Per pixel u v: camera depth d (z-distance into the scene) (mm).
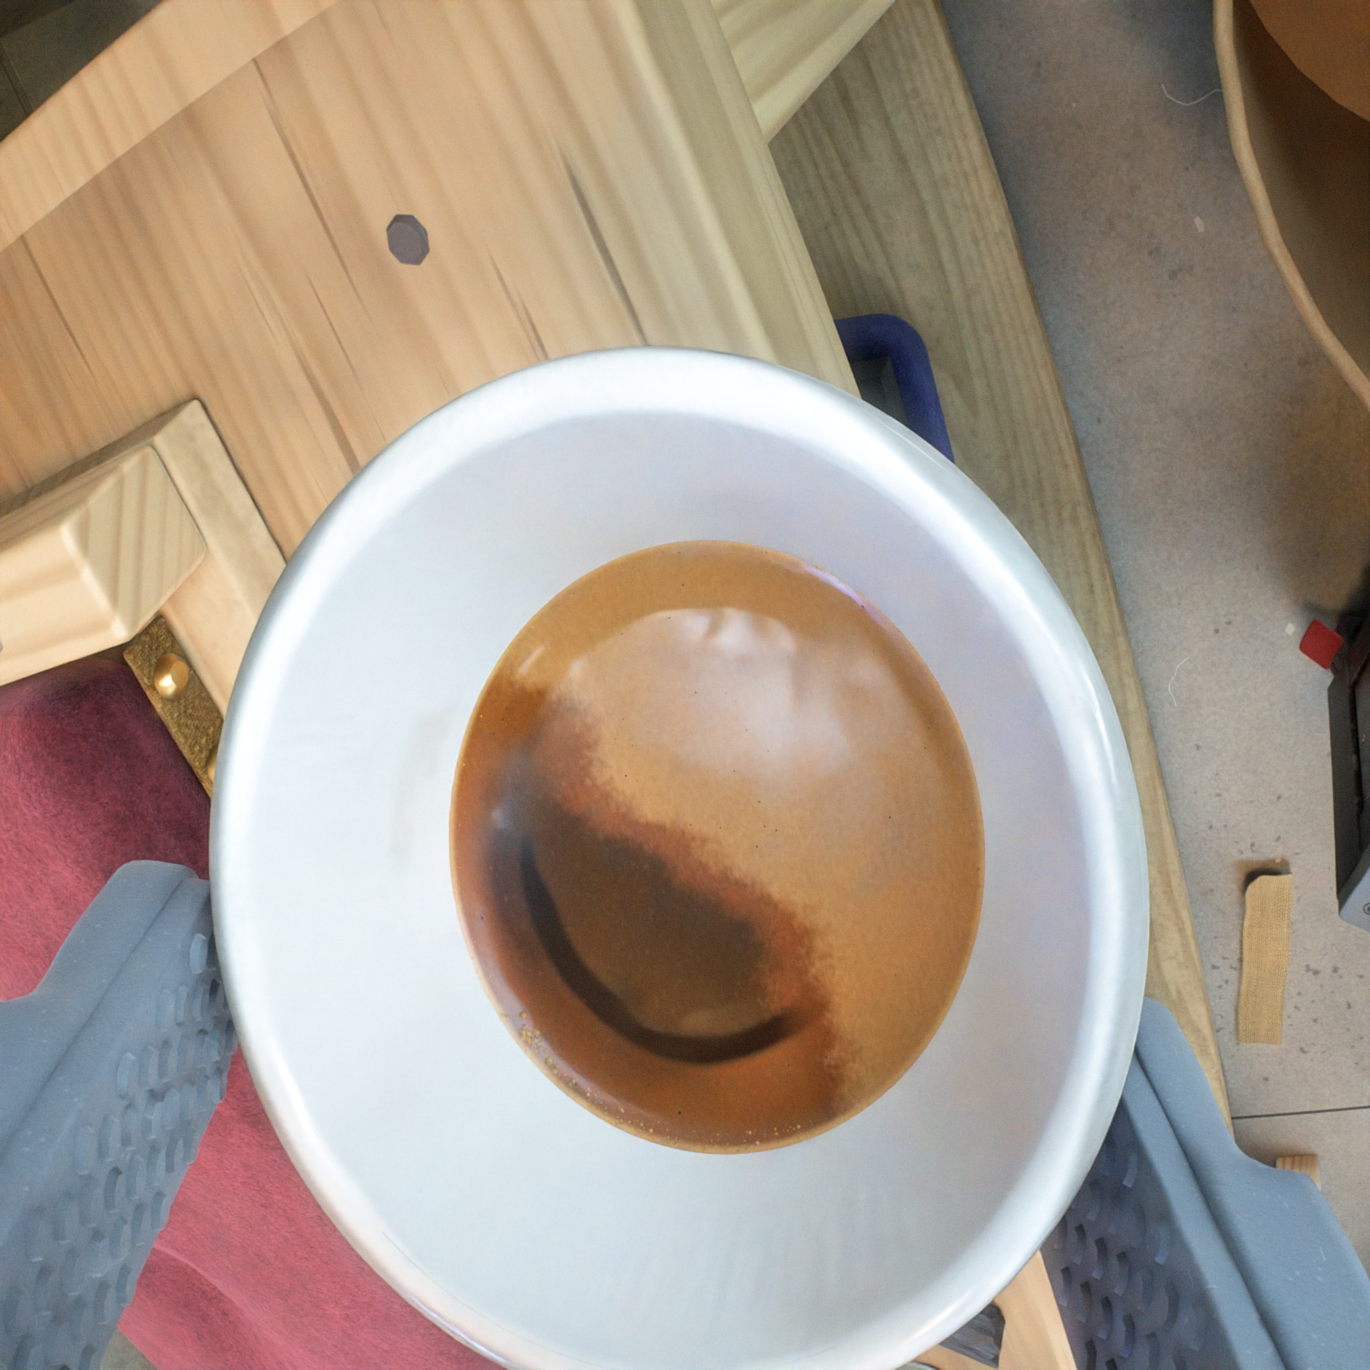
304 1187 329
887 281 816
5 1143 74
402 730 117
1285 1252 80
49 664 268
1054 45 887
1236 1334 74
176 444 267
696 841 121
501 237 228
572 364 92
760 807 120
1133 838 86
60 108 245
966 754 113
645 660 121
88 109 243
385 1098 111
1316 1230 83
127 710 286
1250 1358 72
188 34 225
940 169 761
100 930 97
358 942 114
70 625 256
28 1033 83
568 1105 124
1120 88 886
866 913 118
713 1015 122
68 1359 77
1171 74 865
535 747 124
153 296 265
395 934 119
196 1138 104
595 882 124
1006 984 106
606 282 226
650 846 122
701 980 122
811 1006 120
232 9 219
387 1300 353
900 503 88
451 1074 118
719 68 221
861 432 87
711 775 120
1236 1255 81
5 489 321
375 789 116
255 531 285
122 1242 86
